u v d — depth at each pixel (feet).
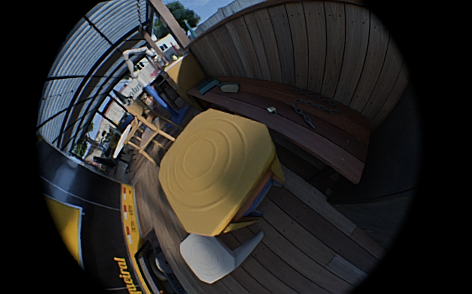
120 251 1.329
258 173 0.487
